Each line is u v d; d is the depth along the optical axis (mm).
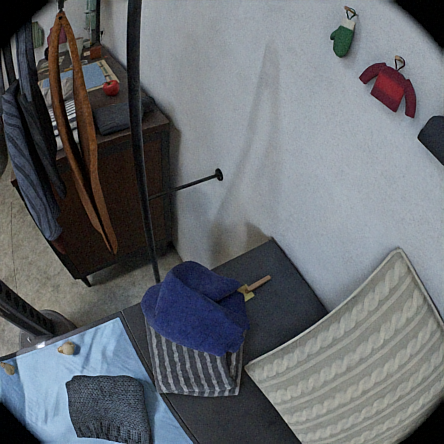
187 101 843
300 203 564
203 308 483
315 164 481
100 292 1509
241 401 440
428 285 320
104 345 469
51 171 400
